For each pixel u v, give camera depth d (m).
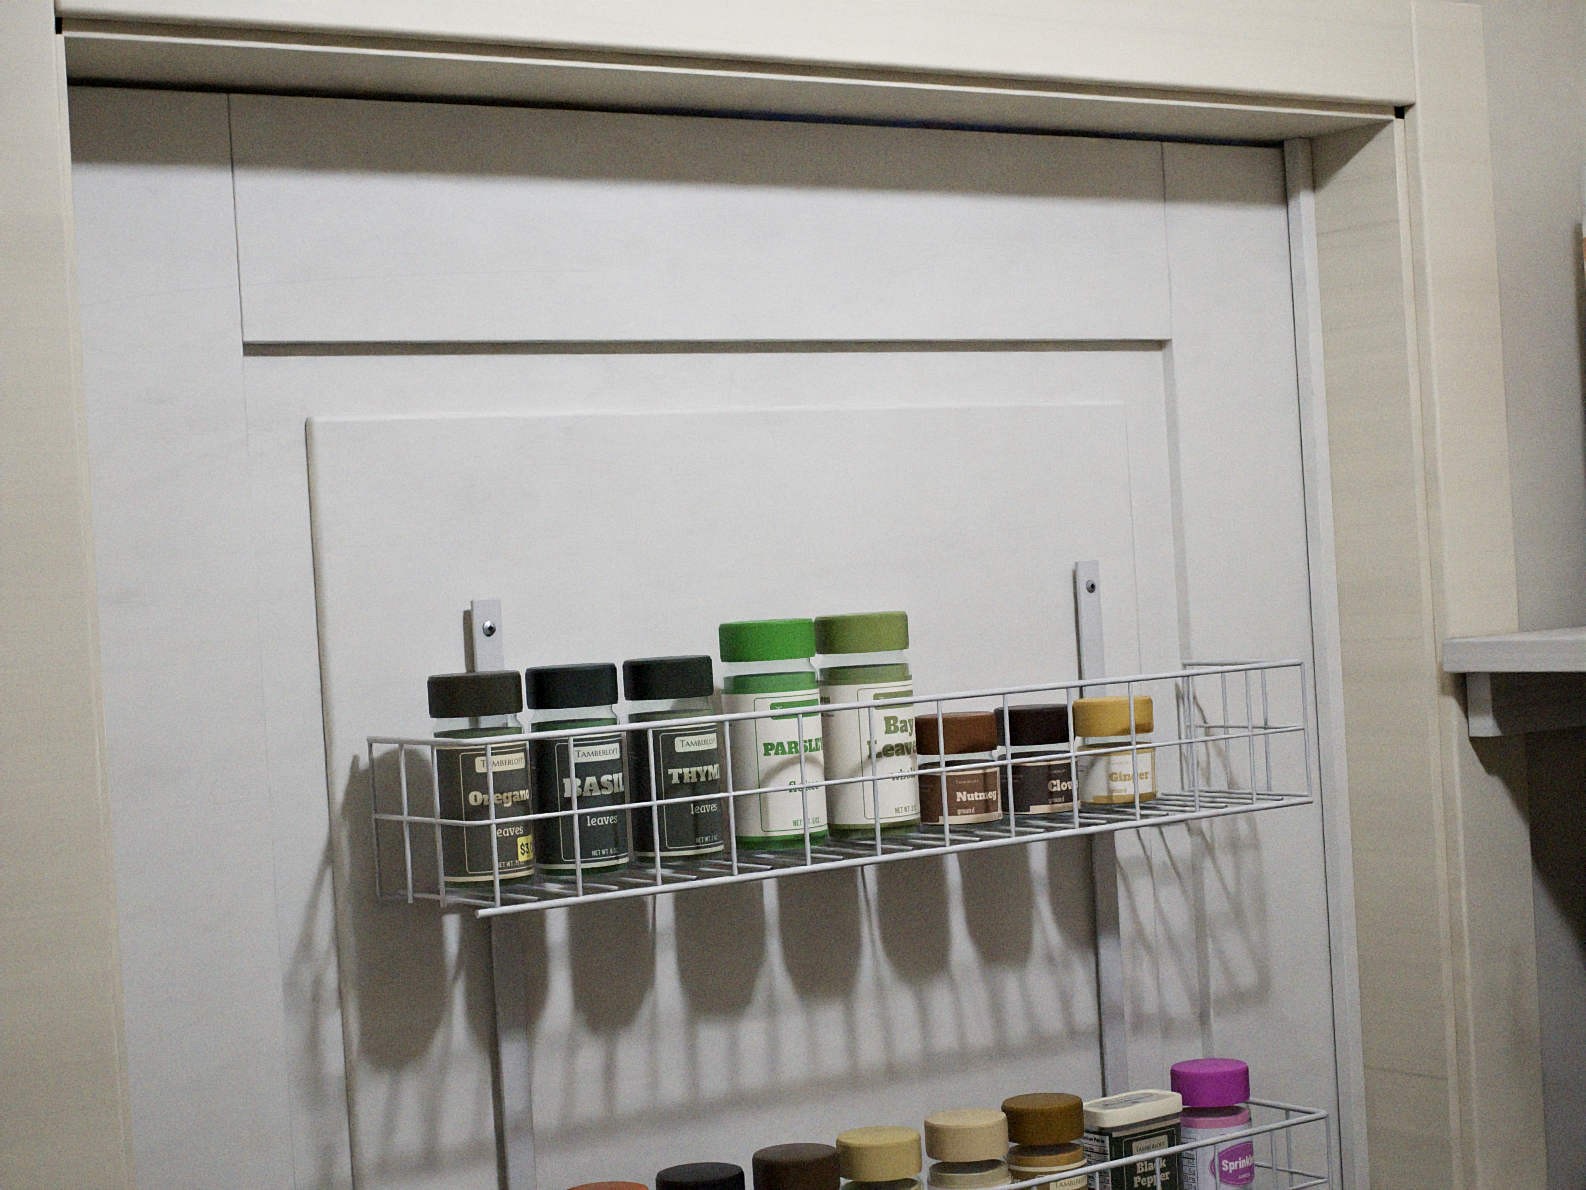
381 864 1.360
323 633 1.348
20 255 1.159
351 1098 1.351
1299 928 1.713
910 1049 1.544
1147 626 1.661
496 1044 1.395
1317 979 1.721
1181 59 1.542
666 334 1.458
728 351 1.493
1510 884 1.682
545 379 1.427
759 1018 1.487
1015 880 1.590
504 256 1.403
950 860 1.564
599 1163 1.427
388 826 1.363
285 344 1.344
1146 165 1.656
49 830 1.160
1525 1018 1.687
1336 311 1.706
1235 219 1.696
